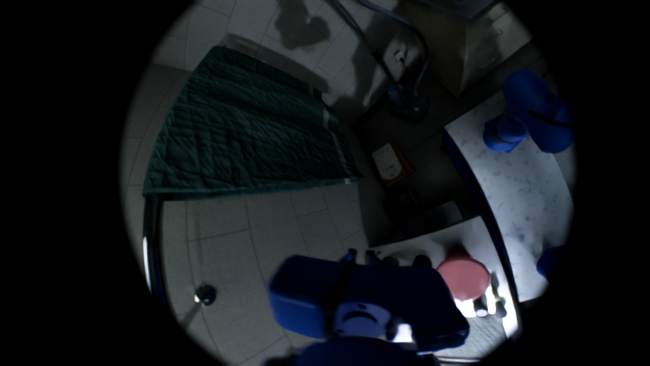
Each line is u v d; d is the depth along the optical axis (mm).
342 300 83
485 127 452
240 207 404
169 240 197
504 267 493
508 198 393
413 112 1063
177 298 141
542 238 265
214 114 213
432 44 696
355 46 777
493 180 441
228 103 246
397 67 1066
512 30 338
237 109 257
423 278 111
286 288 91
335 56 802
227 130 222
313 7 473
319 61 794
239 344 169
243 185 199
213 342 133
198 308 121
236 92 288
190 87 187
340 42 718
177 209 248
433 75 1083
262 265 354
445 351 329
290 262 131
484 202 735
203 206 313
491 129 394
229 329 182
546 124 139
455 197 897
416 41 836
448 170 1078
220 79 250
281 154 302
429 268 125
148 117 234
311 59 759
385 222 1036
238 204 403
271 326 254
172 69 345
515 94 189
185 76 401
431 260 476
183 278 180
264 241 403
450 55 628
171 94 327
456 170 1031
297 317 76
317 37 639
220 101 231
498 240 639
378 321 76
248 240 367
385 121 1514
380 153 1320
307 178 307
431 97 1149
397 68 1077
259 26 455
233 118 245
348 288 105
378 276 120
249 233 382
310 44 664
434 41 649
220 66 274
